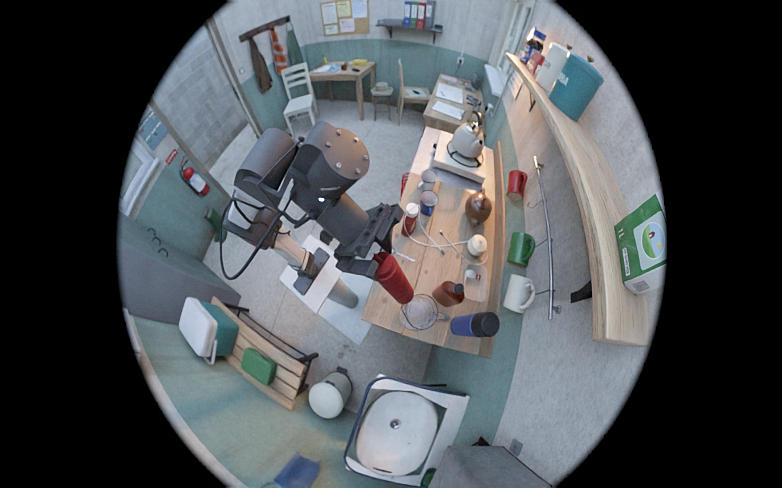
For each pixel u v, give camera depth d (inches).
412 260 30.31
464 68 70.22
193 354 25.21
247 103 61.35
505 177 34.09
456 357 34.09
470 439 16.47
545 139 19.57
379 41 69.32
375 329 57.40
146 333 14.52
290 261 20.69
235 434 15.32
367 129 95.39
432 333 26.60
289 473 13.13
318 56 81.57
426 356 54.22
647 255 2.82
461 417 21.11
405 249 31.76
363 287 62.11
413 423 24.32
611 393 3.98
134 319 12.88
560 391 8.61
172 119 43.81
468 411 20.77
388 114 96.02
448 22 51.22
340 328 56.61
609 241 4.99
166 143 29.46
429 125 59.68
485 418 16.39
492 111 49.93
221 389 23.27
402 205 35.14
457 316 26.70
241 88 53.41
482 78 70.90
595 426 3.75
